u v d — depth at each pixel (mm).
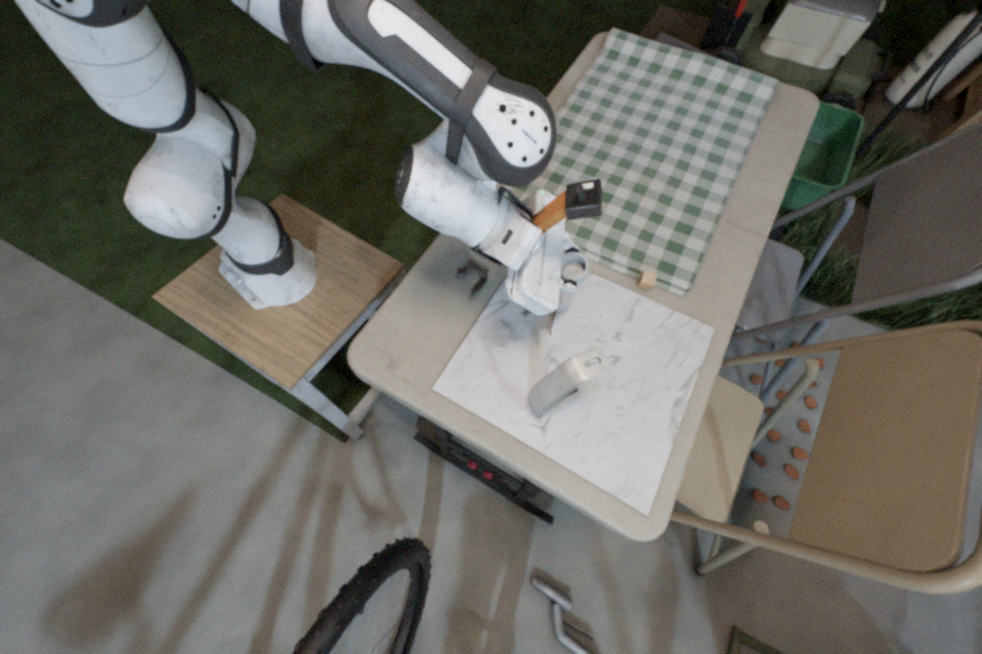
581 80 1113
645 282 807
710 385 742
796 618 1220
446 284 825
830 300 1665
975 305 1610
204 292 966
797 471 1391
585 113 1056
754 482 1375
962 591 522
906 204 938
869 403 735
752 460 1406
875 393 738
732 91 1091
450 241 874
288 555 1253
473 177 546
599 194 505
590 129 1031
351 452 1384
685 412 718
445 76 405
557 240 647
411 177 496
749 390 1515
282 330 927
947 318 1599
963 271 759
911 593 1259
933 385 680
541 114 438
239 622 1185
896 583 563
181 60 562
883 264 891
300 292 953
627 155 994
